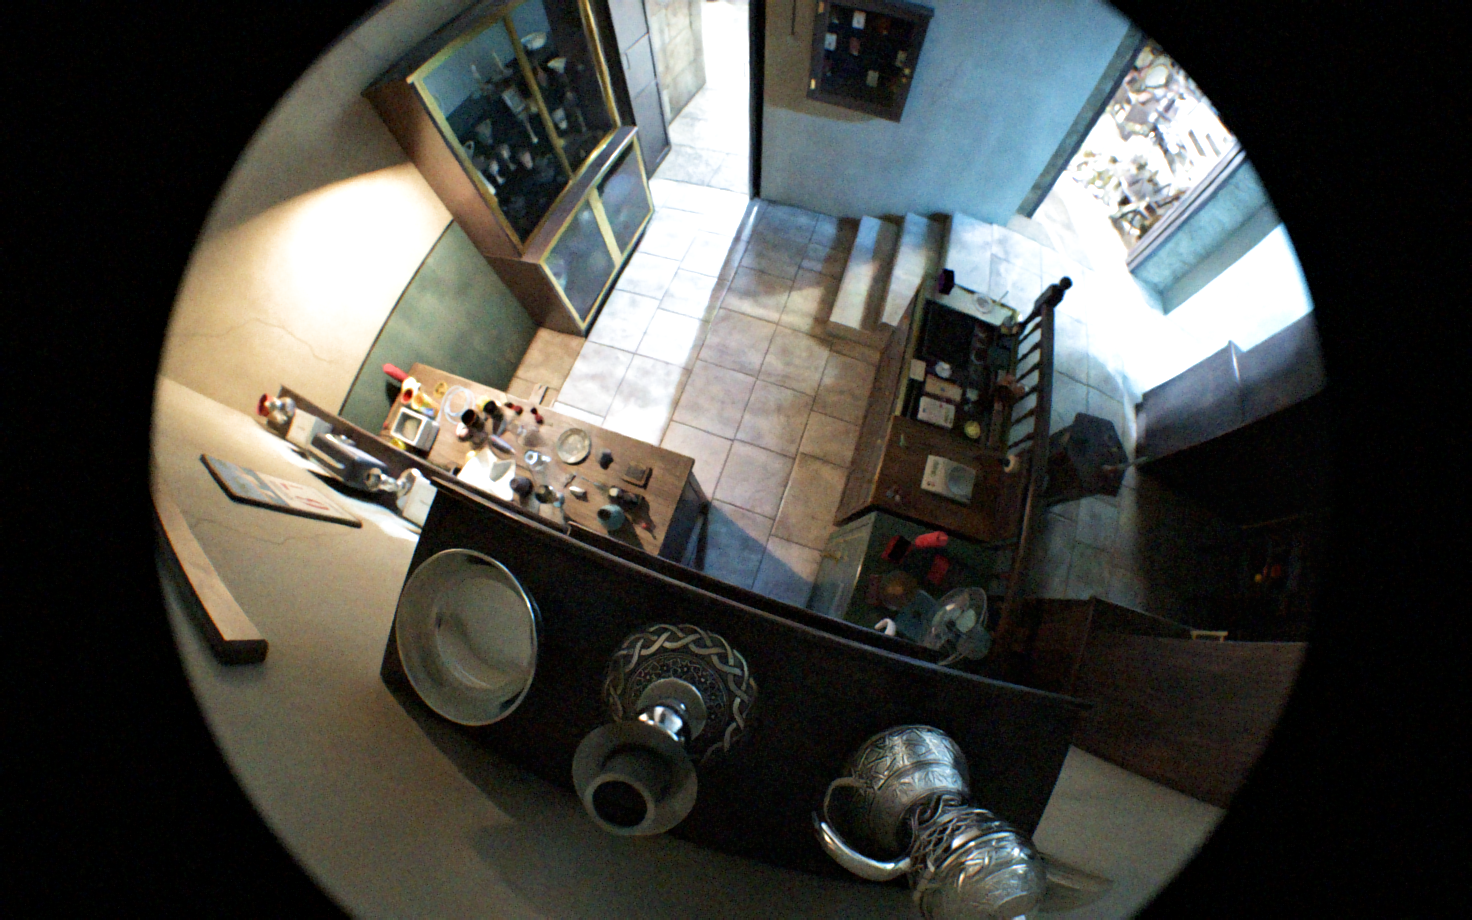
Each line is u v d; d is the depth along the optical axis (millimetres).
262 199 725
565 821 239
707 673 279
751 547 2426
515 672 276
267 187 720
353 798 149
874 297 2630
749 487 2507
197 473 351
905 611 1367
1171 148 3231
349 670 269
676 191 3083
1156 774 567
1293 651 344
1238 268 1516
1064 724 276
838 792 252
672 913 182
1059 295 1497
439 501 328
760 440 2574
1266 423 1081
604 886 187
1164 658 708
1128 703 764
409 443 1696
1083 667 993
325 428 1009
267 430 980
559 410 2639
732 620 305
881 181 2518
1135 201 2424
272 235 837
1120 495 1981
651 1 2096
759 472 2528
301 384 1207
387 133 1097
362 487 891
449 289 1869
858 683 292
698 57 3123
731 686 279
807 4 1477
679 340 2741
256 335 928
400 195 1330
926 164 2246
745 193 3064
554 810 246
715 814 269
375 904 91
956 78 1611
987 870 120
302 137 748
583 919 153
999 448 1621
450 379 1767
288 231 898
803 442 2568
